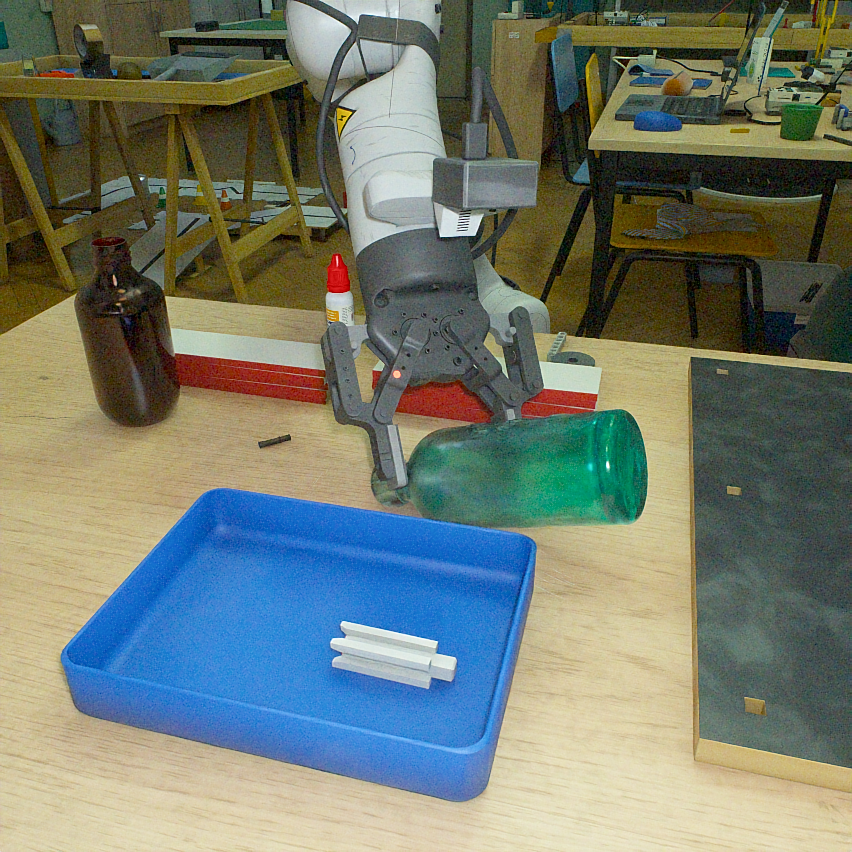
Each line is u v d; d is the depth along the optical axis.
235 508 0.494
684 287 2.967
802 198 3.997
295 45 0.547
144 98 2.488
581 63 6.103
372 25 0.523
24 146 3.318
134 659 0.412
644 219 2.109
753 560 0.461
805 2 6.036
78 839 0.332
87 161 4.899
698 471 0.541
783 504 0.508
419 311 0.516
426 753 0.331
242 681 0.399
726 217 2.119
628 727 0.379
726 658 0.396
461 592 0.455
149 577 0.436
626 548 0.495
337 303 0.744
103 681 0.365
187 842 0.331
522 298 1.085
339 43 0.536
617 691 0.398
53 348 0.756
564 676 0.407
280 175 4.555
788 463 0.549
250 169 3.164
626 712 0.387
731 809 0.342
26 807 0.345
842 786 0.348
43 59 3.096
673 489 0.550
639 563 0.482
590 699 0.394
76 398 0.669
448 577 0.466
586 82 1.791
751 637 0.408
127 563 0.485
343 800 0.347
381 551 0.480
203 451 0.595
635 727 0.379
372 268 0.507
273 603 0.448
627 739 0.373
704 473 0.539
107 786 0.353
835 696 0.376
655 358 0.731
